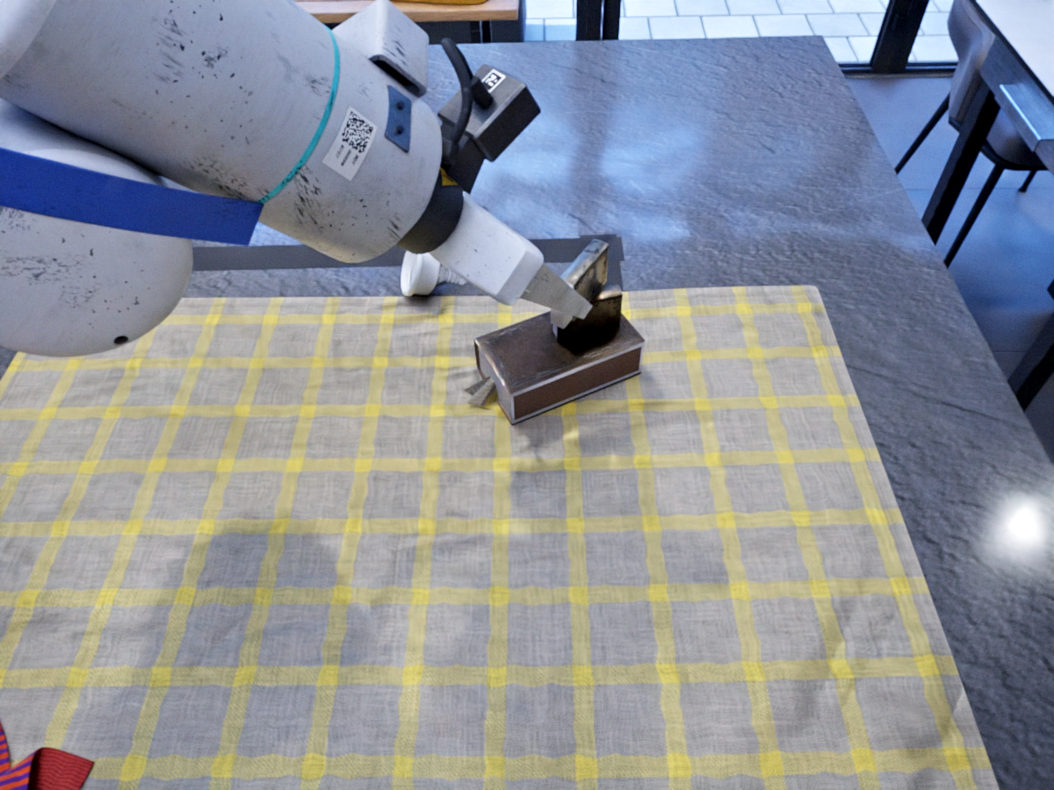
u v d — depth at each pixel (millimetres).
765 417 624
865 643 502
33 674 503
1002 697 479
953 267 2062
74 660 509
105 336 356
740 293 718
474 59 1023
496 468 598
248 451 615
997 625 509
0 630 523
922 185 2299
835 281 727
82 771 462
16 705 491
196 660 506
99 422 638
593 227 788
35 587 543
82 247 323
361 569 546
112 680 499
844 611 517
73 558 557
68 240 319
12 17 261
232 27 304
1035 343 1375
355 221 383
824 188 821
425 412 636
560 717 477
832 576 533
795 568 538
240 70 310
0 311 324
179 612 528
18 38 266
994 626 508
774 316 698
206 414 641
